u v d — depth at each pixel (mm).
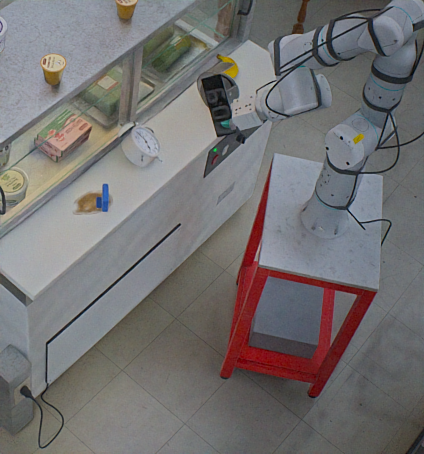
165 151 2765
